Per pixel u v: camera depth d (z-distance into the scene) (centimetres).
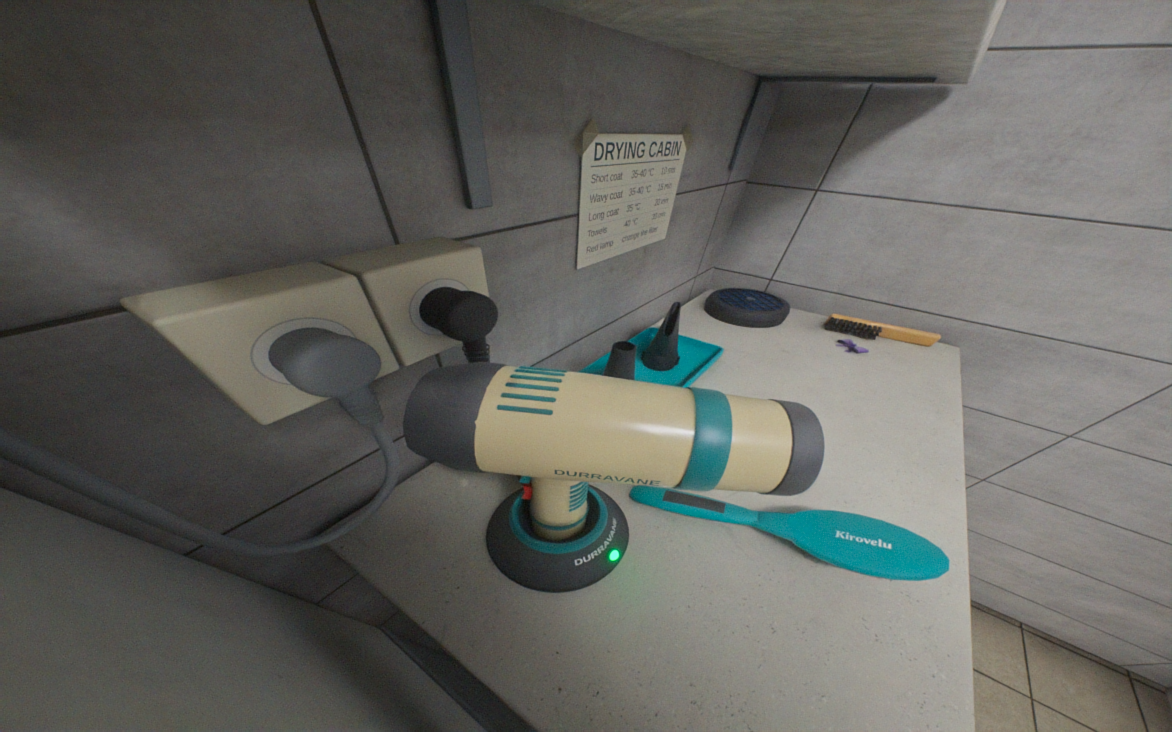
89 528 18.1
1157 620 80.7
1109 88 43.1
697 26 25.9
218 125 16.0
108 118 13.8
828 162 60.5
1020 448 73.0
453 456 17.4
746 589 29.7
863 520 31.2
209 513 24.9
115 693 10.9
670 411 17.0
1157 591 76.8
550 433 16.5
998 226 55.0
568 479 18.4
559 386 17.6
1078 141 46.6
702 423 16.6
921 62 34.4
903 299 67.2
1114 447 64.9
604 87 31.0
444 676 53.3
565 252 38.9
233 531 27.0
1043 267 55.3
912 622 28.2
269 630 22.9
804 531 30.6
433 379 18.1
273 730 14.6
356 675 27.1
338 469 31.4
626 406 17.0
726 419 16.7
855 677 25.2
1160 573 74.2
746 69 44.4
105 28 12.8
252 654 18.7
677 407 17.2
